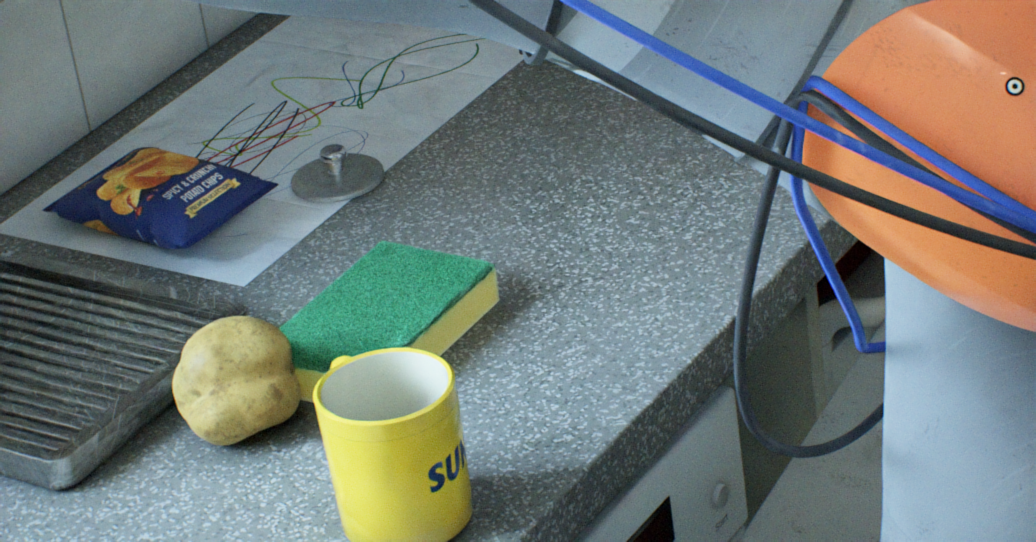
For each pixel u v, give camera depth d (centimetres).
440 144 213.5
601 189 204.3
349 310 188.2
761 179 202.6
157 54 227.7
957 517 137.6
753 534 169.6
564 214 201.9
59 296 195.8
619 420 178.2
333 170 209.5
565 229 200.0
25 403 184.5
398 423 163.6
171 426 184.2
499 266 196.7
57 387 185.9
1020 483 135.9
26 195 214.8
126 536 174.1
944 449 138.2
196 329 189.6
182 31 229.8
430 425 164.7
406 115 218.3
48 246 207.4
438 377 169.4
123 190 203.6
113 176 205.2
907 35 121.2
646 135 210.6
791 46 121.9
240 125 220.4
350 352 183.8
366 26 233.1
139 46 225.7
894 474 141.4
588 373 183.4
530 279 194.6
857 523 169.3
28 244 208.1
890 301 142.1
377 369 170.7
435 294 188.6
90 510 177.0
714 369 186.0
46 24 216.1
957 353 138.7
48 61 217.0
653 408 179.9
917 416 139.7
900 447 140.8
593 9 113.0
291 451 179.9
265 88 225.5
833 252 198.0
